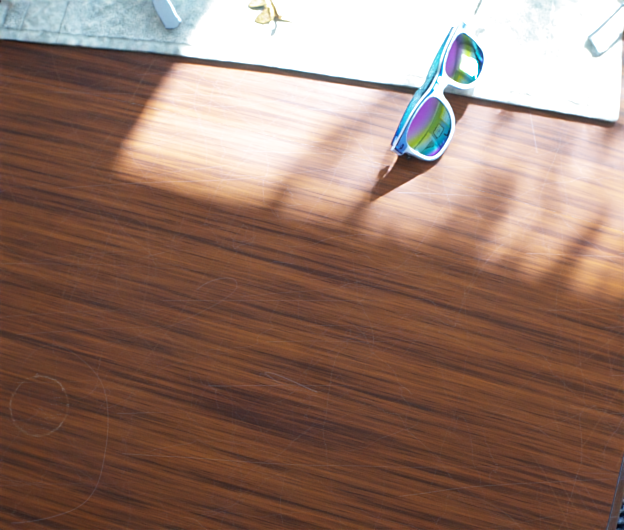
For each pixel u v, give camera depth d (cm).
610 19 80.9
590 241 79.5
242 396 77.5
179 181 80.5
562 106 81.1
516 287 78.8
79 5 82.9
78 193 80.3
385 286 78.9
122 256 79.4
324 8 82.7
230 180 80.4
